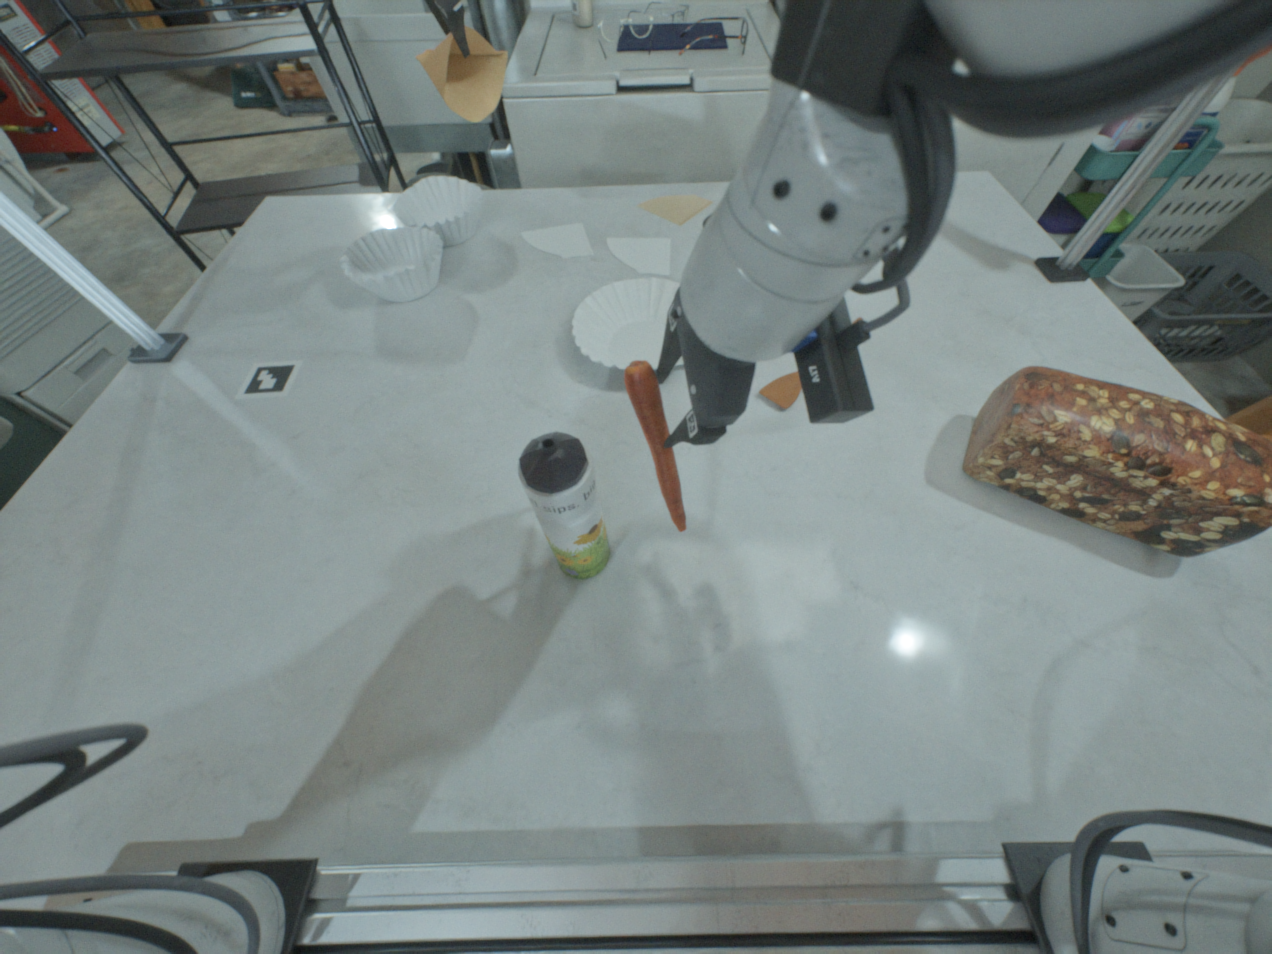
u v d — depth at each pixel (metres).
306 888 0.356
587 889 0.356
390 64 1.678
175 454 0.651
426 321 0.799
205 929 0.290
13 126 2.755
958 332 0.750
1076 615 0.499
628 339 0.761
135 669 0.492
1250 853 0.364
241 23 1.406
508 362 0.738
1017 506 0.573
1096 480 0.506
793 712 0.454
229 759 0.444
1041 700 0.455
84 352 1.508
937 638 0.489
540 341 0.764
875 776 0.424
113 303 0.699
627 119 1.100
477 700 0.467
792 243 0.173
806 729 0.446
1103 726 0.442
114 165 1.360
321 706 0.468
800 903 0.349
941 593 0.515
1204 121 1.093
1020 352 0.722
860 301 0.800
